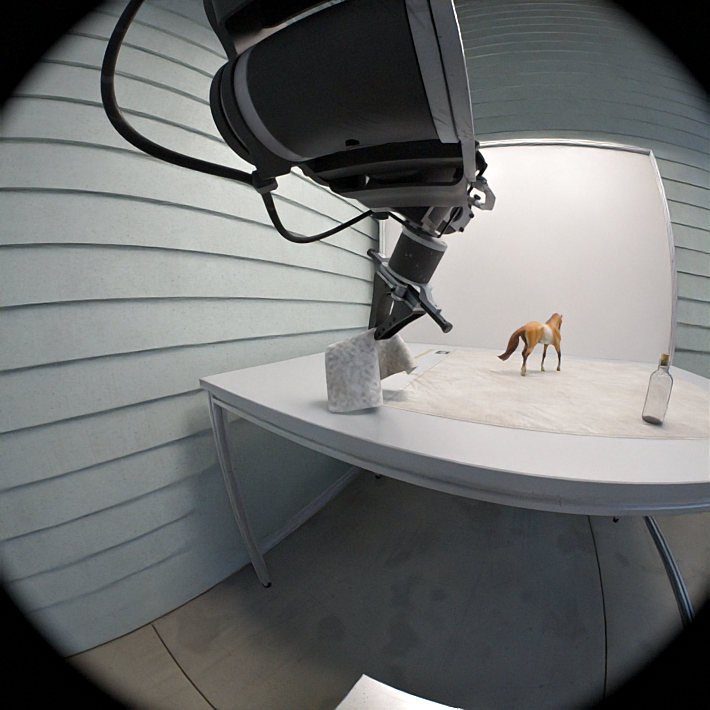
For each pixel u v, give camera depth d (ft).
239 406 1.329
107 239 1.045
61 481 0.768
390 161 0.300
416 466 0.755
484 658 0.934
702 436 0.377
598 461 0.531
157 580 1.189
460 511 3.163
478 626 1.313
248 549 1.779
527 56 1.949
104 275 1.086
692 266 1.420
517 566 1.951
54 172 0.564
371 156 0.307
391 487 3.900
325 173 0.353
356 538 2.769
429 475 0.792
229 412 2.057
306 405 1.161
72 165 0.661
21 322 0.608
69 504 0.766
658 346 1.791
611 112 1.551
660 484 0.322
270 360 2.450
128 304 1.278
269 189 0.329
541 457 0.633
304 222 2.648
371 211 0.690
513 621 1.247
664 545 0.818
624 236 1.896
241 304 2.124
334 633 1.397
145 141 0.165
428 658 1.068
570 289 2.446
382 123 0.180
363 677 0.439
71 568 0.578
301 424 1.011
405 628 1.440
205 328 1.823
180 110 1.165
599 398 1.038
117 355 1.236
